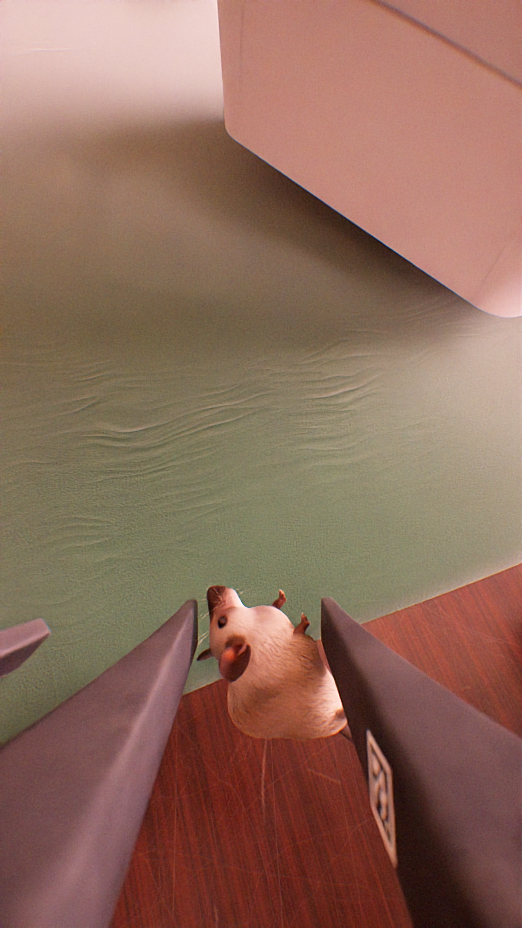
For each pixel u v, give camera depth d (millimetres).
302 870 135
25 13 370
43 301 229
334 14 187
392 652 97
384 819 67
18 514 176
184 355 221
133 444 195
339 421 212
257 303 243
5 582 163
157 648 99
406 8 168
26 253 243
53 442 192
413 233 230
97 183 278
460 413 222
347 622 115
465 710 74
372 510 192
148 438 197
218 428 203
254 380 218
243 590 171
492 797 55
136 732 70
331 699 119
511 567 187
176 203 277
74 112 311
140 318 230
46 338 218
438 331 247
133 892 129
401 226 232
